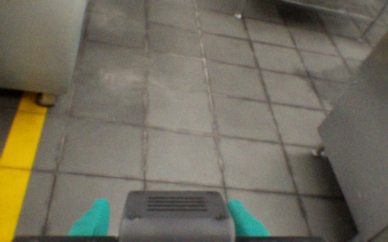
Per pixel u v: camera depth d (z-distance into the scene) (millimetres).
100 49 2112
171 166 1668
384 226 1386
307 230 1609
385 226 1381
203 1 2796
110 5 2449
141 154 1673
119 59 2092
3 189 1403
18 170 1472
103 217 218
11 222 1326
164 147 1733
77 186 1486
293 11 3051
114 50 2136
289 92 2268
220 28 2588
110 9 2417
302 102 2231
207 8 2737
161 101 1941
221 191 1640
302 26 2907
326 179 1844
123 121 1782
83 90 1859
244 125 1969
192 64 2225
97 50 2099
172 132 1810
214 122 1929
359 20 3246
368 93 1580
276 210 1642
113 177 1555
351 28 3097
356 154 1585
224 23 2648
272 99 2180
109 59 2071
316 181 1818
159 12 2537
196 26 2529
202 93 2064
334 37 2911
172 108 1925
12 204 1372
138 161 1642
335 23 3088
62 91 1628
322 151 1902
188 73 2156
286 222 1611
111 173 1566
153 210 131
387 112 1465
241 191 1667
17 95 1733
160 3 2623
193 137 1821
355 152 1593
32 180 1457
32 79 1567
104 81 1940
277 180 1762
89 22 2264
